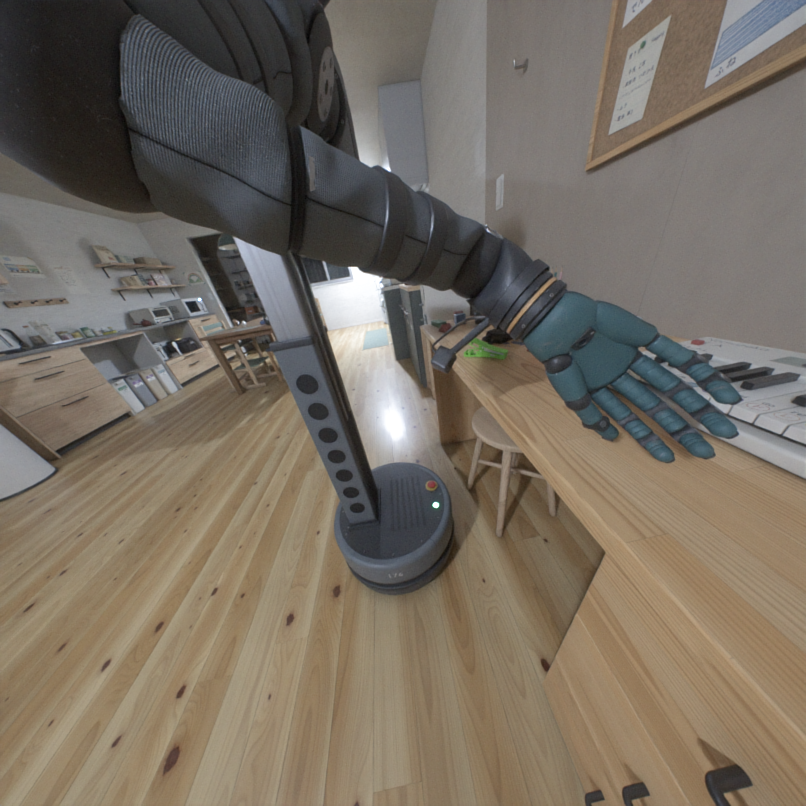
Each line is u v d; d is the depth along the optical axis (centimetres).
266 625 78.6
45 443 204.7
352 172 13.3
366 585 77.0
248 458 164.4
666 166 49.9
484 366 56.2
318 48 22.5
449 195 176.8
